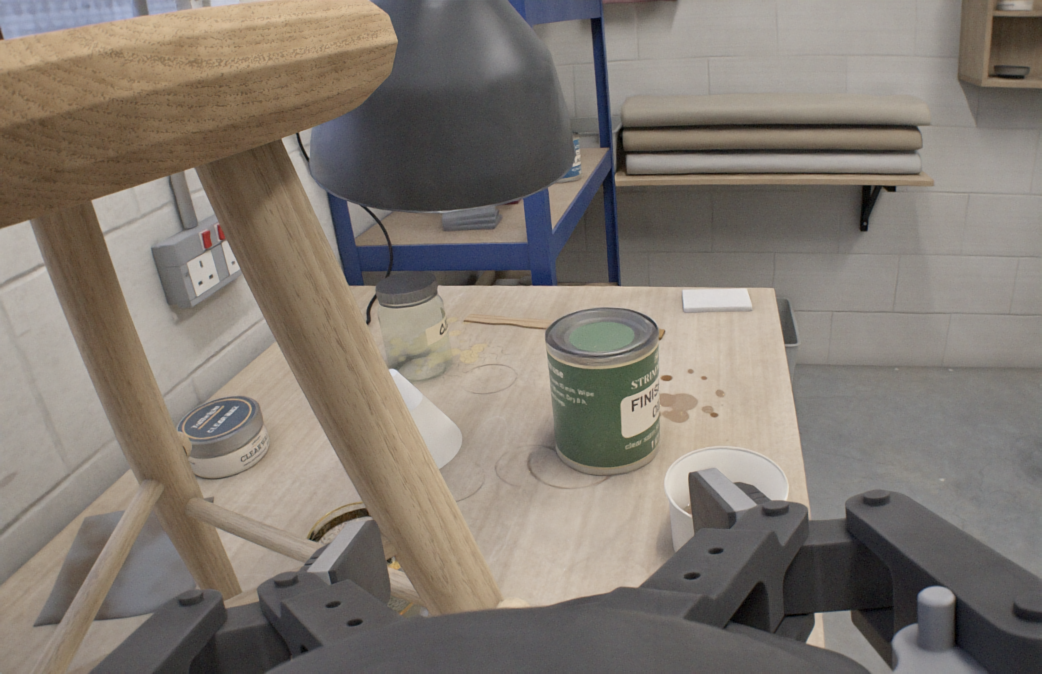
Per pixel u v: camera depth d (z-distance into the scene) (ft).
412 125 1.199
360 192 1.276
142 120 0.401
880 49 6.202
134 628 1.640
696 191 7.392
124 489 2.249
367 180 1.257
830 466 6.160
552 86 1.333
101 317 1.061
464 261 3.836
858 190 6.897
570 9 4.187
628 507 1.971
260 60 0.464
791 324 7.158
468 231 3.996
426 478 0.917
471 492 2.112
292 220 0.745
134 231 2.469
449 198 1.257
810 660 0.232
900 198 6.801
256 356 3.273
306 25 0.508
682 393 2.508
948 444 6.156
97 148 0.386
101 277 1.040
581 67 7.108
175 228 2.697
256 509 2.110
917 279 7.126
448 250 3.831
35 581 1.812
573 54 7.065
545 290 3.559
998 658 0.214
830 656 0.232
